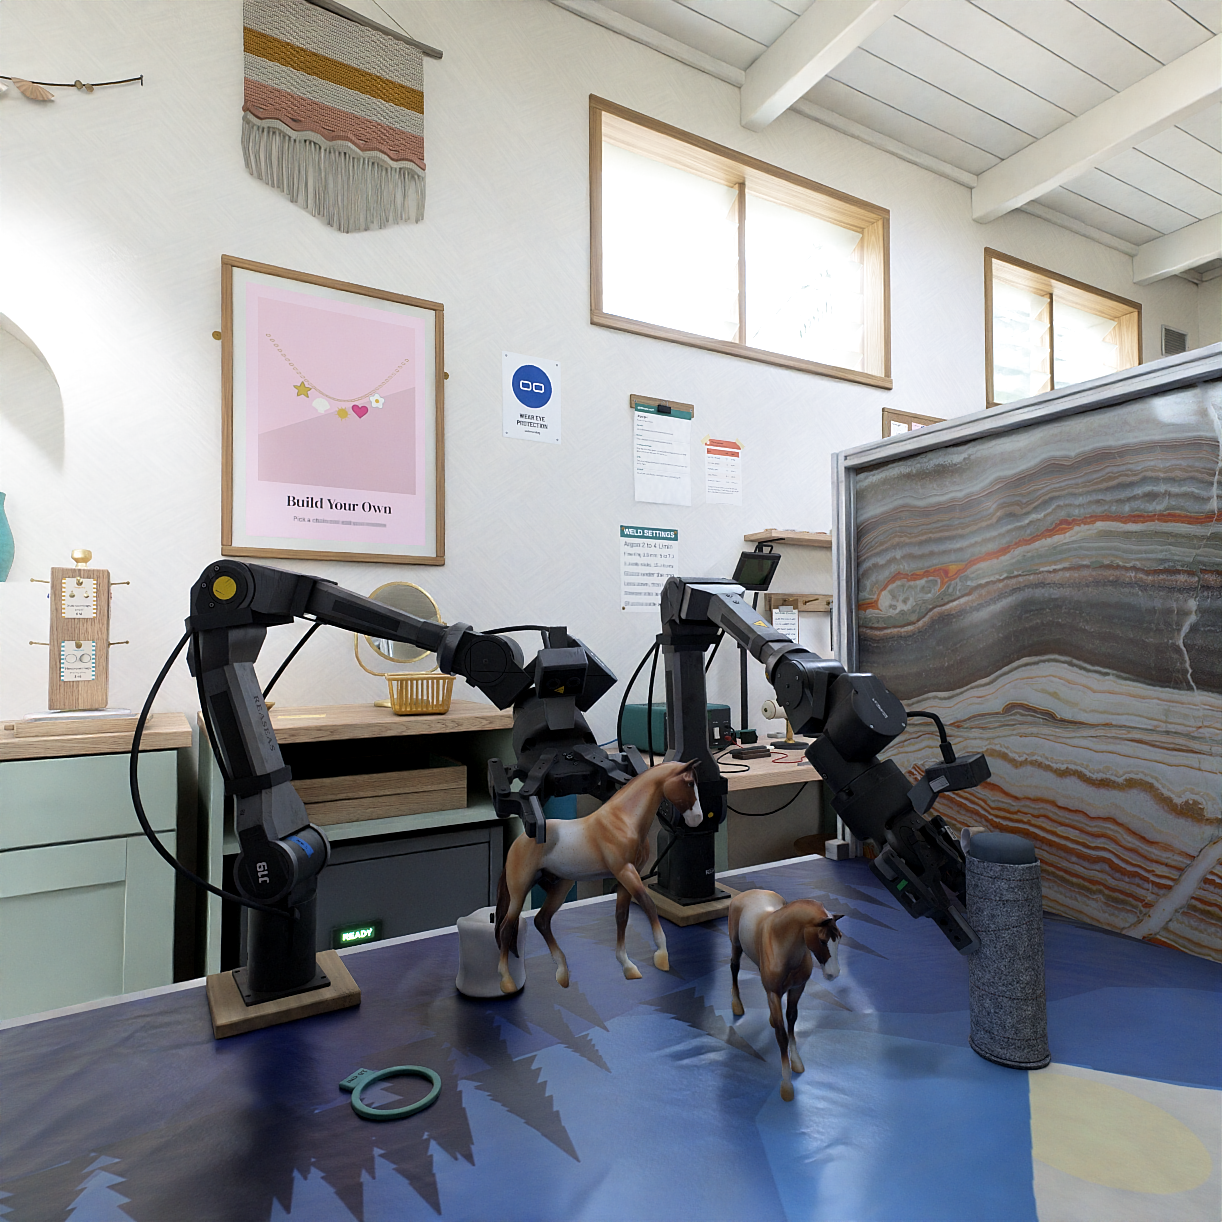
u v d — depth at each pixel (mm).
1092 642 1017
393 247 2058
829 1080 658
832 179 2873
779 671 849
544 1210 512
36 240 1683
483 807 1685
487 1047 714
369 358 2003
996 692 1129
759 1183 536
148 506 1764
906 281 3059
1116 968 883
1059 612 1054
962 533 1177
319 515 1930
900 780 756
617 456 2379
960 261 3226
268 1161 565
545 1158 562
